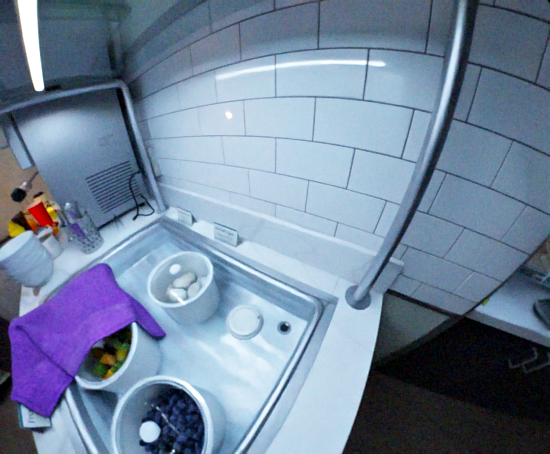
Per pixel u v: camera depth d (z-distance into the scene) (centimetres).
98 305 31.0
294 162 32.8
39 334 20.4
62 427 11.8
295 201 37.8
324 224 37.0
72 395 16.5
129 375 22.7
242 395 27.7
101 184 51.6
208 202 52.3
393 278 31.5
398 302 36.2
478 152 14.6
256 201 44.2
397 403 64.0
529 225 12.9
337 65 19.1
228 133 36.8
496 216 16.2
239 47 23.7
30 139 26.5
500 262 18.0
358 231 33.2
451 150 16.9
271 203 42.0
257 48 22.5
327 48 18.3
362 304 33.2
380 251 25.8
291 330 39.0
